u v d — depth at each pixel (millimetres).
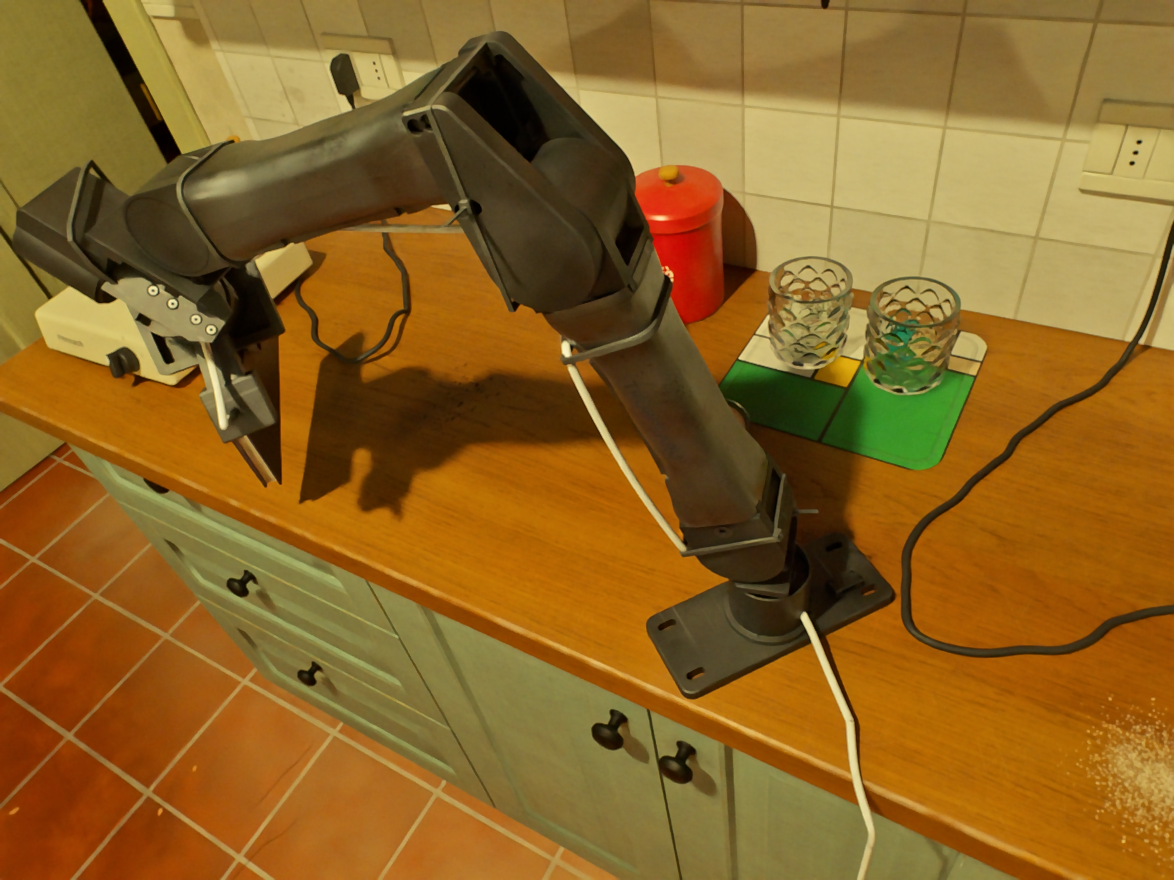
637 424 519
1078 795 550
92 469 1197
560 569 734
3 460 2247
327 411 926
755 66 831
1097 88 697
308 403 941
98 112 2249
